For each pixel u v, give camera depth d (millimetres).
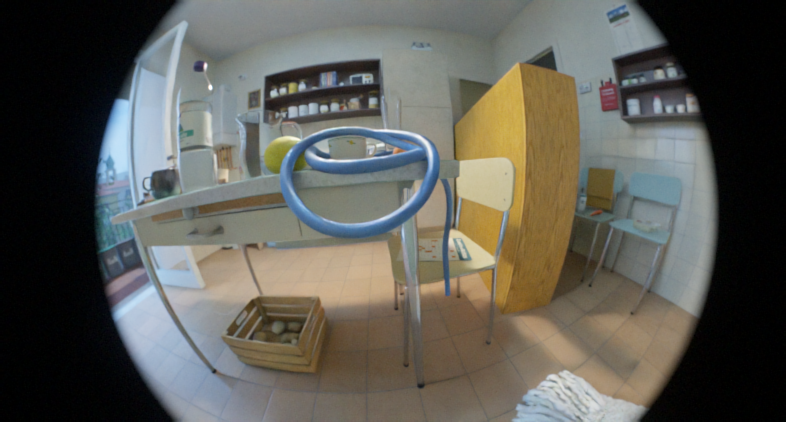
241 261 1410
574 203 625
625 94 559
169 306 274
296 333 708
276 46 1435
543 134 563
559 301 770
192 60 840
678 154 313
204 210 240
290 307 733
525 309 782
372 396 448
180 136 182
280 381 443
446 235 446
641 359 231
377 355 630
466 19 1467
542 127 556
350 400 426
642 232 497
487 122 894
